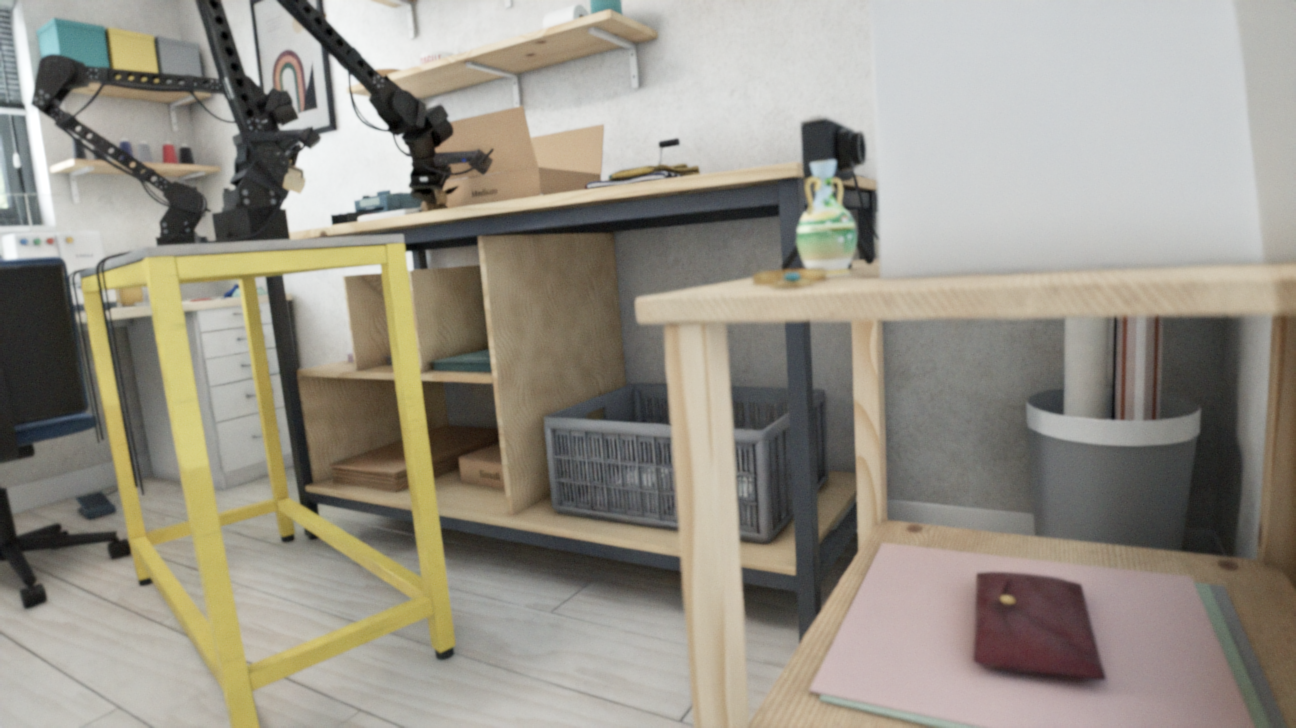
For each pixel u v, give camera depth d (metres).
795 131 1.799
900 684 0.718
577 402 1.942
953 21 0.547
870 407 1.124
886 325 1.766
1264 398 1.137
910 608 0.865
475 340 1.975
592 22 1.765
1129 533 1.280
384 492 1.973
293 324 2.981
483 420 2.512
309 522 1.891
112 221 2.862
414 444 1.346
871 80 1.687
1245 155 0.470
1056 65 0.518
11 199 2.657
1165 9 0.479
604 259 2.050
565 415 1.742
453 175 1.726
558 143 1.923
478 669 1.374
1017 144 0.540
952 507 1.751
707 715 0.639
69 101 2.716
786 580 1.350
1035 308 0.446
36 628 1.644
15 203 2.668
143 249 1.042
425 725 1.211
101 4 2.800
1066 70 0.515
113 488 2.828
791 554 1.388
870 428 1.130
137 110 2.934
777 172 1.206
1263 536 0.899
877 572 0.967
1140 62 0.492
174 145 3.068
